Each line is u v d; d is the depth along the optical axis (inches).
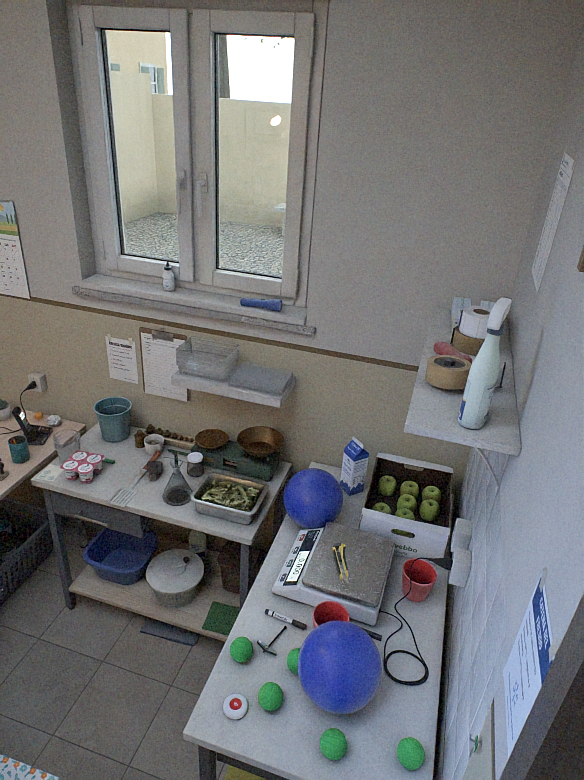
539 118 63.18
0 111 83.19
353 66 66.47
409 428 46.91
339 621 56.52
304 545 73.16
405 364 81.76
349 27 64.80
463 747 44.19
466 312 59.24
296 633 63.64
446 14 61.46
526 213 67.94
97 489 86.70
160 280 92.33
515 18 59.79
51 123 81.57
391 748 53.08
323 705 52.61
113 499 84.73
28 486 121.81
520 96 62.79
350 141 70.32
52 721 85.91
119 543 108.97
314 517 74.41
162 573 97.15
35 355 103.50
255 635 63.11
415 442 87.20
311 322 83.31
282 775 51.25
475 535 60.99
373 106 67.75
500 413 49.30
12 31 77.14
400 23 63.12
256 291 86.94
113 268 93.05
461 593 62.89
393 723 55.19
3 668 93.02
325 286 80.07
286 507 76.60
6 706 87.53
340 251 77.09
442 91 64.86
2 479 89.75
